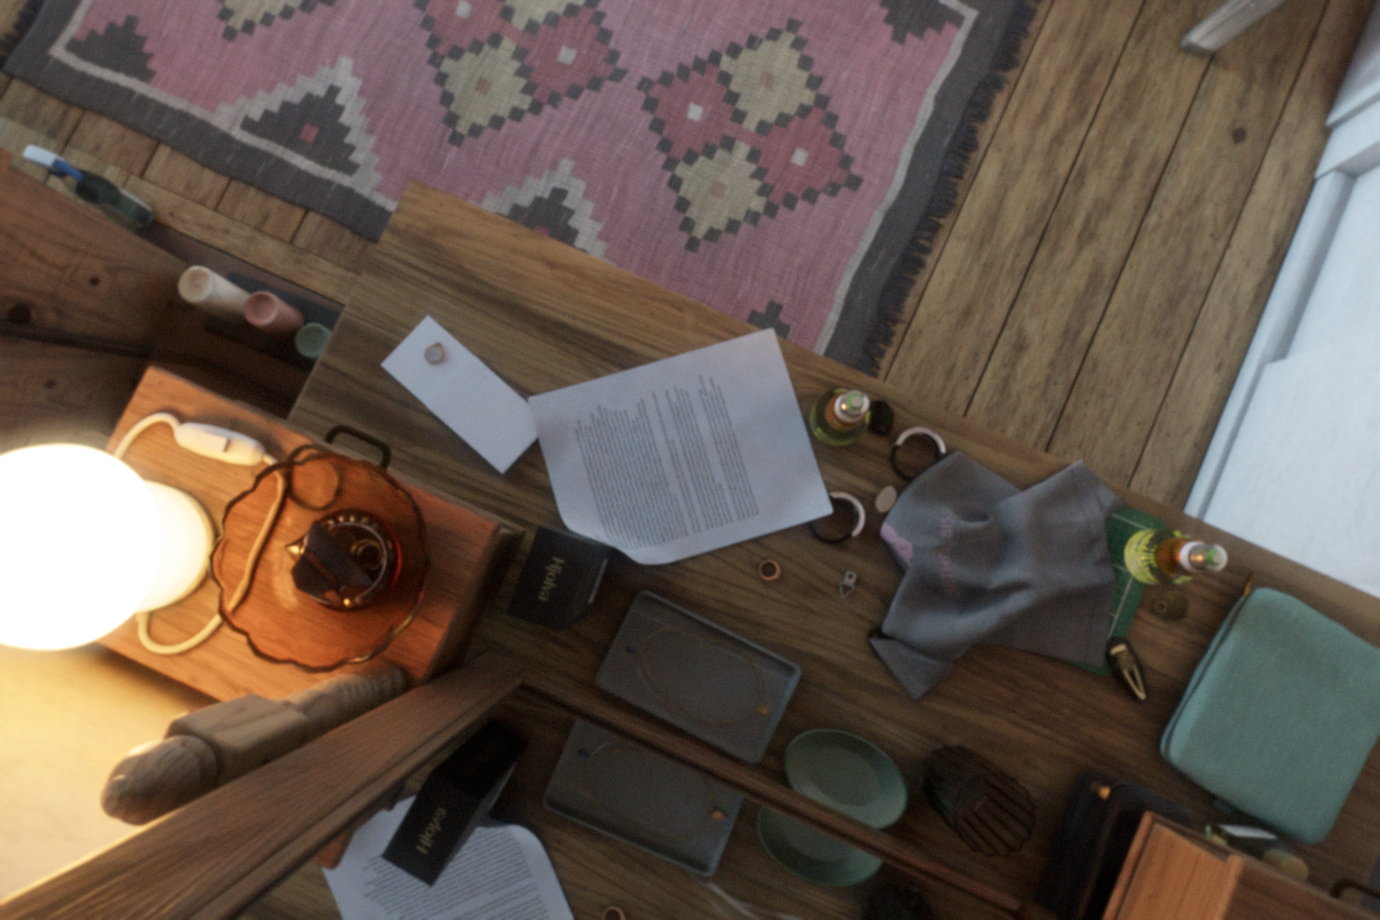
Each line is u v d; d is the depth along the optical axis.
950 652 0.896
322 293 1.717
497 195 1.727
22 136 1.754
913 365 1.694
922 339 1.699
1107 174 1.731
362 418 0.951
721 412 0.948
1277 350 1.644
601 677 0.921
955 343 1.698
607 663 0.922
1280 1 1.557
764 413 0.947
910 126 1.735
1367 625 0.921
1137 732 0.912
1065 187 1.730
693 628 0.926
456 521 0.657
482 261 0.968
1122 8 1.767
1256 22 1.762
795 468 0.941
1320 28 1.759
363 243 1.727
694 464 0.942
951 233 1.721
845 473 0.941
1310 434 1.413
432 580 0.653
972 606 0.912
